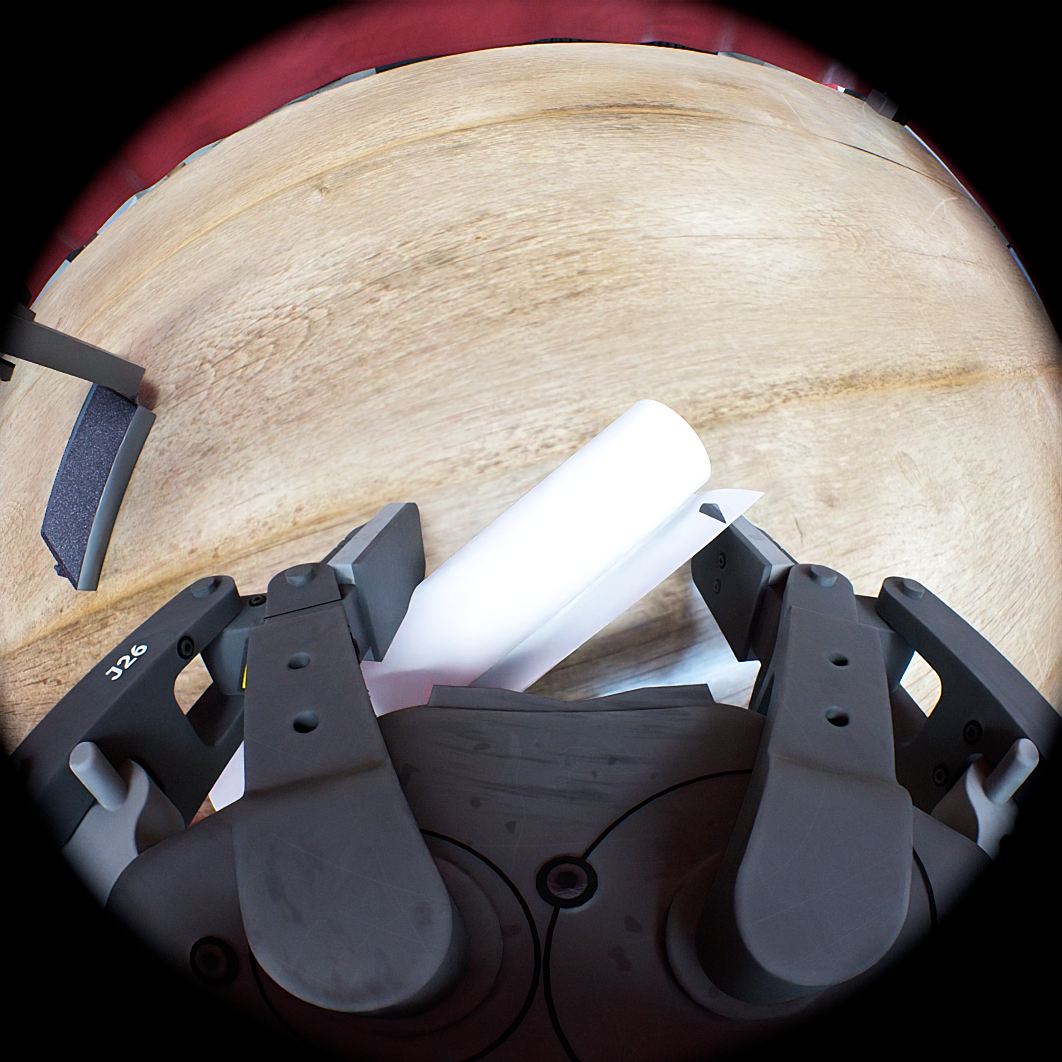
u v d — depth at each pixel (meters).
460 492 0.125
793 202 0.142
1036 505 0.118
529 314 0.133
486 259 0.137
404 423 0.128
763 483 0.123
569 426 0.127
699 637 0.117
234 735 0.055
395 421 0.129
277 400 0.131
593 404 0.128
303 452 0.128
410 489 0.125
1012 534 0.117
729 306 0.132
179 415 0.133
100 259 0.161
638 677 0.116
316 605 0.056
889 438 0.124
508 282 0.135
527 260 0.136
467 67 0.168
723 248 0.137
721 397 0.127
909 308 0.133
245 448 0.129
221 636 0.056
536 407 0.128
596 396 0.128
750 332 0.131
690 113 0.155
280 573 0.065
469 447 0.127
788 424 0.126
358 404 0.130
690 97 0.159
